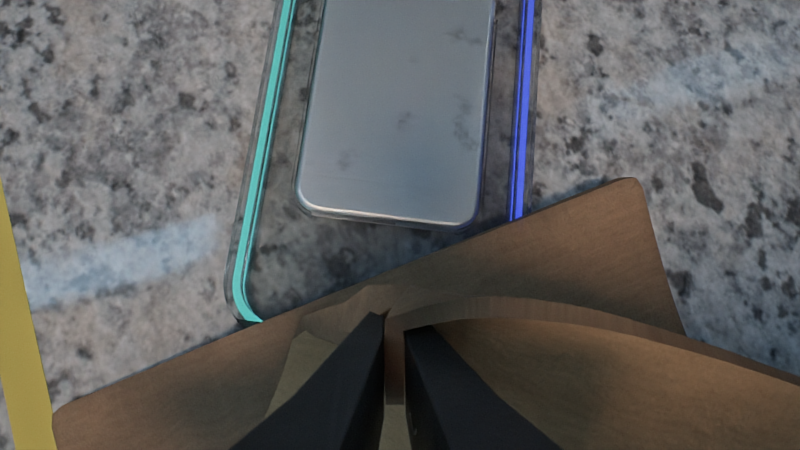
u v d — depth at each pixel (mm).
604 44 253
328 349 137
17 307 216
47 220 224
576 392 114
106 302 218
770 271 232
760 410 109
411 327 106
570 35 253
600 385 112
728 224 236
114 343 214
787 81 253
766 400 108
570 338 107
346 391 90
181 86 239
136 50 242
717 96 249
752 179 241
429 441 92
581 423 117
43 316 216
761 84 252
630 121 245
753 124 247
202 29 246
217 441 193
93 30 244
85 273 220
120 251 222
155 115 236
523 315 104
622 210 208
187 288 220
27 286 218
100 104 236
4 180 227
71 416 203
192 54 243
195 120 236
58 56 240
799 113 249
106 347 214
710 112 248
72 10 245
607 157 241
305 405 86
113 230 224
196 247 224
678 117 246
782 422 109
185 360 198
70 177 228
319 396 89
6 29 242
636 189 207
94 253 222
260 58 244
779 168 243
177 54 243
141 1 248
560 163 239
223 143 234
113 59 241
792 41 257
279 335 194
